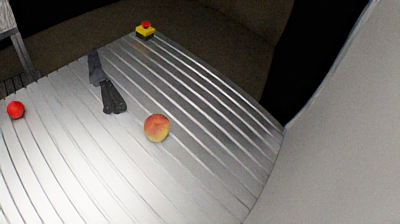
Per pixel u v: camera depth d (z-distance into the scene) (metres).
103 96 0.600
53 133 0.529
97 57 0.713
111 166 0.448
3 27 0.657
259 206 0.233
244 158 0.392
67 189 0.405
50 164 0.468
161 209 0.346
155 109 0.568
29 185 0.410
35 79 0.900
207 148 0.448
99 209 0.372
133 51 0.784
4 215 0.339
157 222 0.322
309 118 0.243
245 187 0.331
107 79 0.653
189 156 0.440
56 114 0.593
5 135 0.524
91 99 0.616
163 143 0.481
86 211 0.361
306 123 0.251
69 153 0.481
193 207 0.332
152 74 0.680
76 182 0.419
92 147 0.492
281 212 0.116
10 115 0.533
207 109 0.544
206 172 0.395
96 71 0.675
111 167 0.446
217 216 0.291
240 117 0.499
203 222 0.291
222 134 0.469
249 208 0.266
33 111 0.591
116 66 0.724
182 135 0.491
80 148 0.492
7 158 0.466
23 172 0.437
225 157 0.413
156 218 0.330
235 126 0.481
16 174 0.432
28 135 0.525
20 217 0.339
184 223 0.304
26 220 0.335
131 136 0.520
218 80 0.630
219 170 0.390
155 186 0.402
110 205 0.370
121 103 0.571
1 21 0.641
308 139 0.194
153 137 0.451
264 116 0.477
